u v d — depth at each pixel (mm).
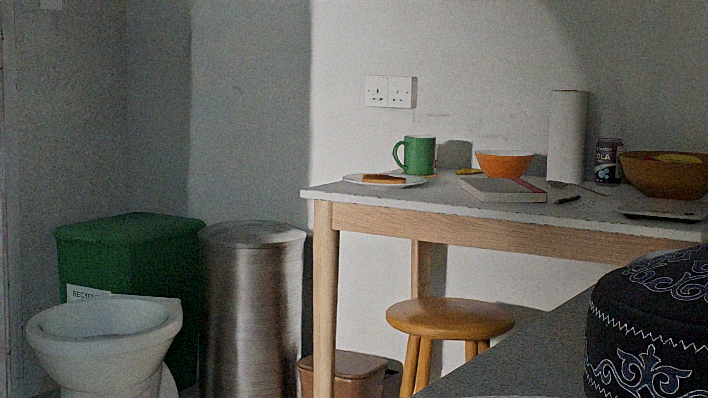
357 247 3073
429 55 2886
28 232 3136
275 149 3178
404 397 2503
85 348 2431
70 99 3232
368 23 2969
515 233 2210
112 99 3390
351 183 2536
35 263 3171
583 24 2661
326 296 2459
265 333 2934
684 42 2543
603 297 558
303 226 3160
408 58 2919
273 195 3201
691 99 2550
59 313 2720
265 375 2952
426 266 2898
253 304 2913
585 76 2674
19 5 3026
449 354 2963
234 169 3264
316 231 2450
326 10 3032
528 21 2733
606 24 2632
